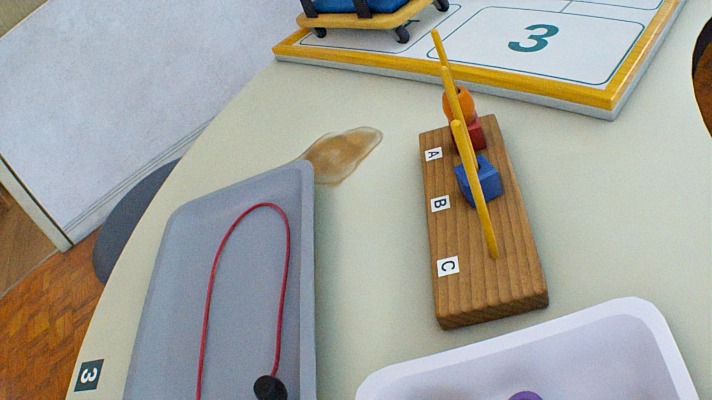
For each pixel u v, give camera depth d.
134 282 0.482
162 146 2.246
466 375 0.269
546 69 0.477
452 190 0.387
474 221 0.355
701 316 0.253
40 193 2.003
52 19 1.725
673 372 0.212
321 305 0.375
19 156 1.881
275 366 0.332
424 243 0.385
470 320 0.311
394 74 0.590
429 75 0.547
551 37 0.520
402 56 0.577
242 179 0.548
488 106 0.486
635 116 0.400
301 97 0.645
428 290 0.351
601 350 0.257
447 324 0.314
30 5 1.649
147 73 2.062
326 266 0.404
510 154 0.424
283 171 0.490
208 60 2.184
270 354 0.352
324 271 0.401
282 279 0.406
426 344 0.319
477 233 0.346
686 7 0.500
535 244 0.324
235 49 2.226
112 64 1.959
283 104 0.649
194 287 0.438
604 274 0.305
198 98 2.239
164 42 2.041
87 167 2.087
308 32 0.786
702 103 1.394
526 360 0.263
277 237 0.448
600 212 0.343
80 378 0.402
